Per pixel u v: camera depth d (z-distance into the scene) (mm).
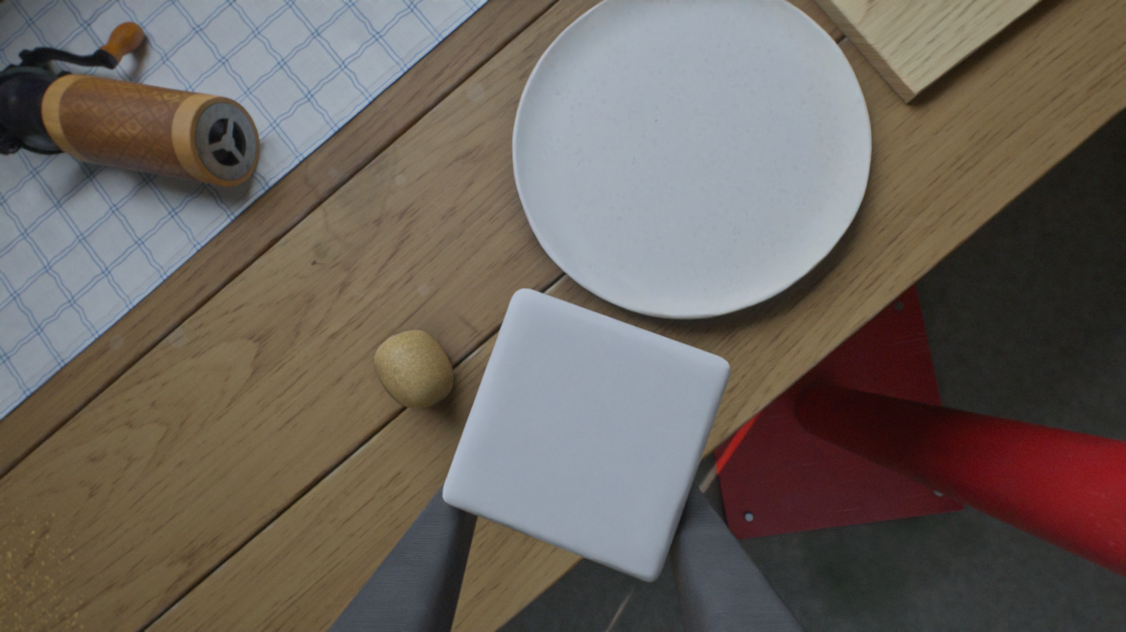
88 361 346
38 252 354
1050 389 1104
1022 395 1107
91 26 363
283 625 322
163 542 332
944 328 1131
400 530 320
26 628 336
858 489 1109
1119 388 1093
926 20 304
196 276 344
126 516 335
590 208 316
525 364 94
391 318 330
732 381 310
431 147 337
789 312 310
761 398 308
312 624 320
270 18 352
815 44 307
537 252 326
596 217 315
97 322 346
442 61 341
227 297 341
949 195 307
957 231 306
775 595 79
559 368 93
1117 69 305
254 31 352
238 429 334
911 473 714
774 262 303
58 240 353
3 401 347
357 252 336
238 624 324
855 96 300
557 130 322
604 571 1153
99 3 364
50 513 340
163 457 336
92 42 362
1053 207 1130
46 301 351
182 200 348
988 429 589
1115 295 1107
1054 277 1120
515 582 312
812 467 1120
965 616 1085
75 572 336
